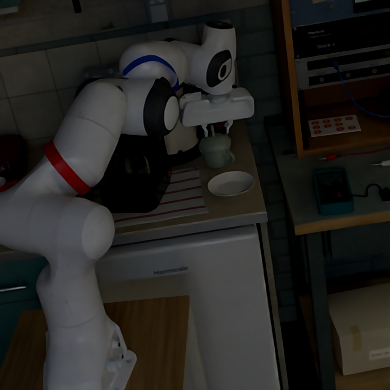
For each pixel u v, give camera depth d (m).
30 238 1.346
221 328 2.118
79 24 2.290
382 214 1.910
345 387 2.338
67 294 1.401
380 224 1.961
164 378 1.489
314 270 2.037
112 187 1.932
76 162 1.391
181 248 1.981
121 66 1.603
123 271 2.009
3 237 1.378
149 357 1.546
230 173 2.088
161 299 1.698
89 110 1.428
